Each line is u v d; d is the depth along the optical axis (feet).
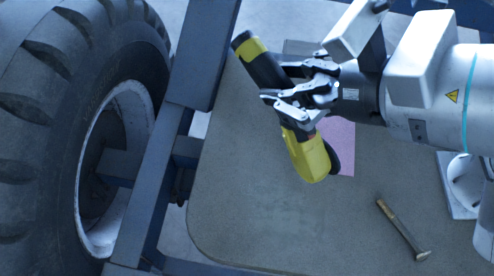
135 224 2.523
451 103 0.822
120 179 3.218
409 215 2.398
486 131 0.777
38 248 1.971
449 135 0.865
